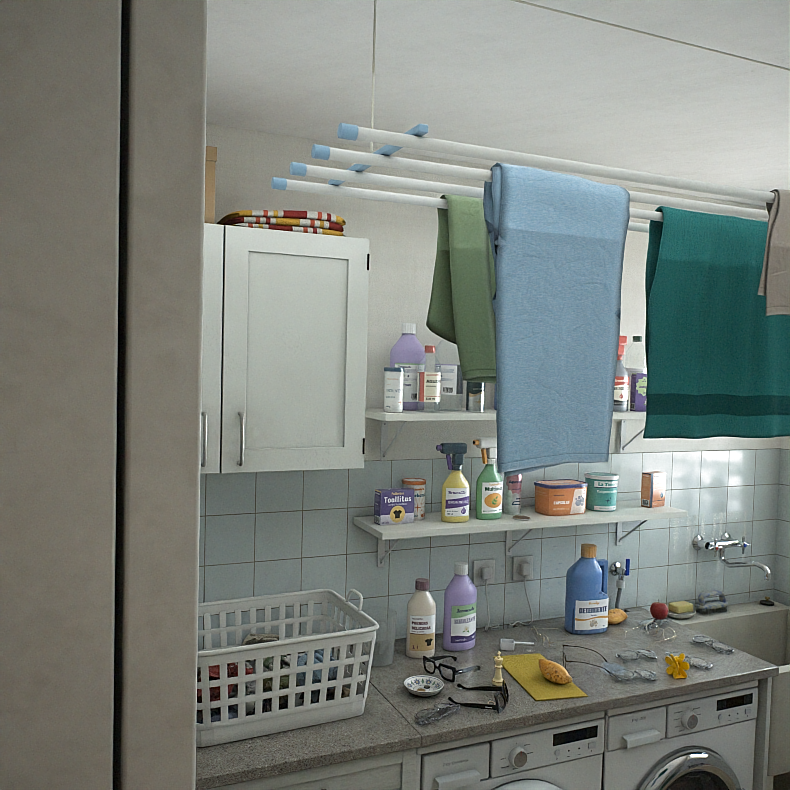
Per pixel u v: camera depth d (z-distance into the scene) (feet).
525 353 4.363
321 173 4.270
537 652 8.131
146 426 0.608
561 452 4.494
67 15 0.564
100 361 0.585
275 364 6.654
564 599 9.300
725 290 5.527
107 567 0.594
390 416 7.382
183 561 0.625
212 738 5.980
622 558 9.632
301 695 6.714
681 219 5.292
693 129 7.139
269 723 6.180
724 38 5.168
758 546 10.593
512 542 8.956
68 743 0.589
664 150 7.849
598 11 4.825
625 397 8.820
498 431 4.318
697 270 5.327
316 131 7.515
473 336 5.102
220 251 6.396
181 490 0.621
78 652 0.589
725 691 7.803
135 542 0.609
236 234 6.443
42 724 0.581
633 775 7.378
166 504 0.617
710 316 5.475
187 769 0.634
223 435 6.482
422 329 8.379
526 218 4.313
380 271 8.145
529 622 9.075
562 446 4.495
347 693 6.666
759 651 10.115
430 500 8.492
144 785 0.621
